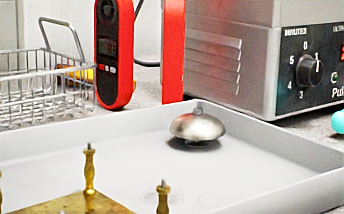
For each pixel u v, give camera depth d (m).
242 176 0.453
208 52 0.613
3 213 0.377
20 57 0.812
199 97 0.639
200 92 0.635
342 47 0.622
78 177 0.439
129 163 0.470
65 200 0.394
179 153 0.497
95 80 0.641
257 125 0.512
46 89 0.708
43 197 0.402
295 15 0.560
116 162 0.471
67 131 0.489
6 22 0.788
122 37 0.602
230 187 0.431
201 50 0.621
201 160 0.483
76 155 0.483
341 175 0.406
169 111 0.553
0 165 0.455
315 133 0.580
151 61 0.901
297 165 0.477
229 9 0.585
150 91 0.719
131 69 0.620
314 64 0.568
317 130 0.590
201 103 0.571
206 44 0.617
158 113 0.545
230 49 0.590
